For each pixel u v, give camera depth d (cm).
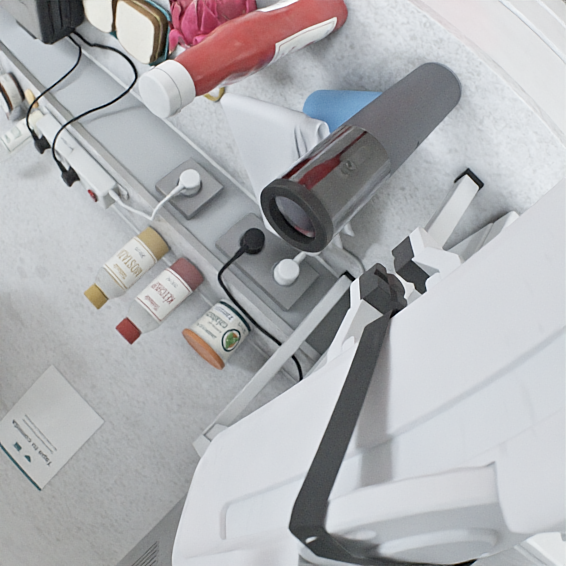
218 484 13.6
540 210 8.4
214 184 66.5
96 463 63.8
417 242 14.2
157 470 66.7
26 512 55.8
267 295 64.5
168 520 43.8
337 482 9.5
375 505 6.2
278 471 11.3
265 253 65.1
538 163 30.9
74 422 64.9
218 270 63.5
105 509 61.2
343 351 13.9
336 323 66.6
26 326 67.5
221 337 66.7
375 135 24.8
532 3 47.8
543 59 37.9
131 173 65.0
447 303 9.7
